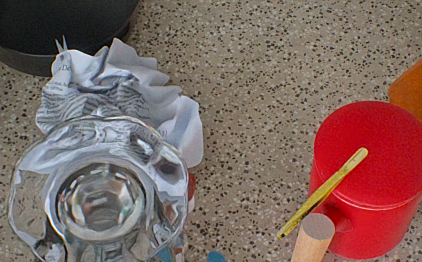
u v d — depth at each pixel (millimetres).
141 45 930
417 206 765
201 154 850
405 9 952
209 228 835
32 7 896
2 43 875
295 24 943
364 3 956
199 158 849
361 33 938
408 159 732
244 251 825
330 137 742
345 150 735
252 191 853
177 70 916
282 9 952
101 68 895
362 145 736
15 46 874
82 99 865
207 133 882
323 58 923
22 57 877
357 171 726
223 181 858
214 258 821
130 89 889
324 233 714
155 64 897
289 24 943
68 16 891
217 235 832
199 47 929
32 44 875
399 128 745
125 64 893
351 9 952
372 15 948
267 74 914
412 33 938
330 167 729
